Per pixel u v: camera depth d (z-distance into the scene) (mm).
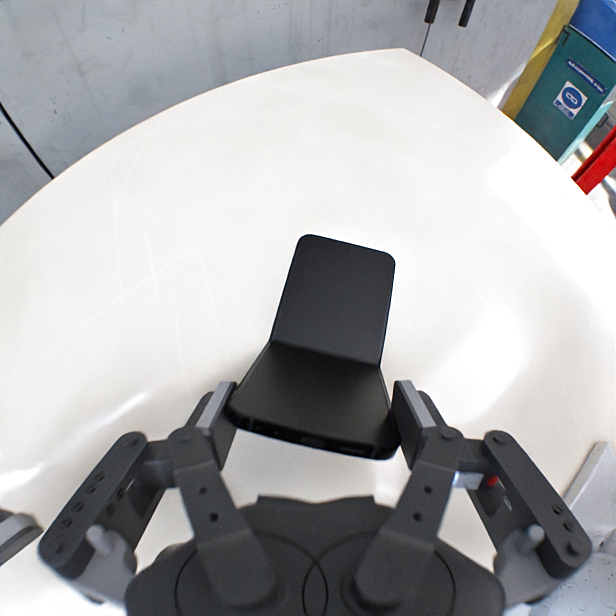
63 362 177
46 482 143
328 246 208
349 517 61
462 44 516
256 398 119
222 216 223
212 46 298
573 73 745
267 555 50
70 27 149
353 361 181
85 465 154
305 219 225
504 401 183
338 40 392
